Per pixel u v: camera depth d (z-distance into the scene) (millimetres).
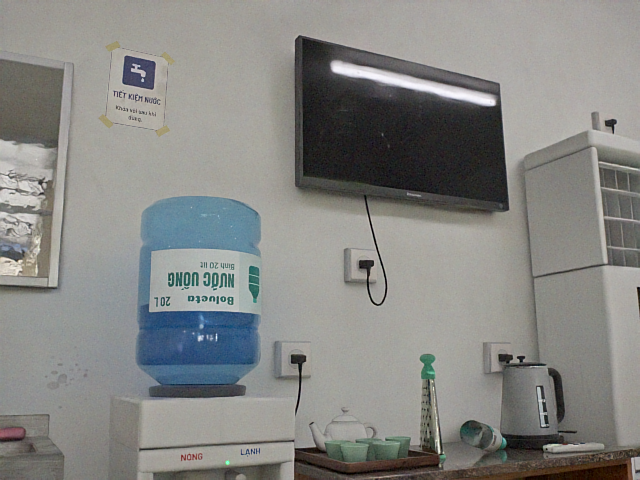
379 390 1819
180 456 1189
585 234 1949
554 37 2436
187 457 1194
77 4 1632
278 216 1777
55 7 1605
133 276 1572
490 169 2071
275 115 1831
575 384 1936
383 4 2086
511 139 2232
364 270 1832
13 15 1555
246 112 1792
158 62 1701
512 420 1743
